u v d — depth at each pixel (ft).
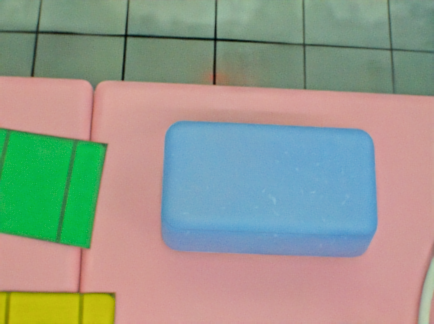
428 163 4.014
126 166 3.940
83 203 3.840
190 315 3.715
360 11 7.004
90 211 3.835
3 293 3.690
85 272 3.772
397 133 4.060
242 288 3.767
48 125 3.993
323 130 3.741
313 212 3.608
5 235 3.800
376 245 3.863
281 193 3.635
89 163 3.905
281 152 3.698
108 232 3.828
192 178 3.633
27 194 3.843
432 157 4.025
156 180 3.923
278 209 3.606
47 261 3.768
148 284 3.754
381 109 4.100
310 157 3.700
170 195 3.605
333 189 3.657
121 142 3.980
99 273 3.761
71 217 3.815
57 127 3.992
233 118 4.048
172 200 3.596
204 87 4.105
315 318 3.735
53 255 3.779
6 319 3.642
